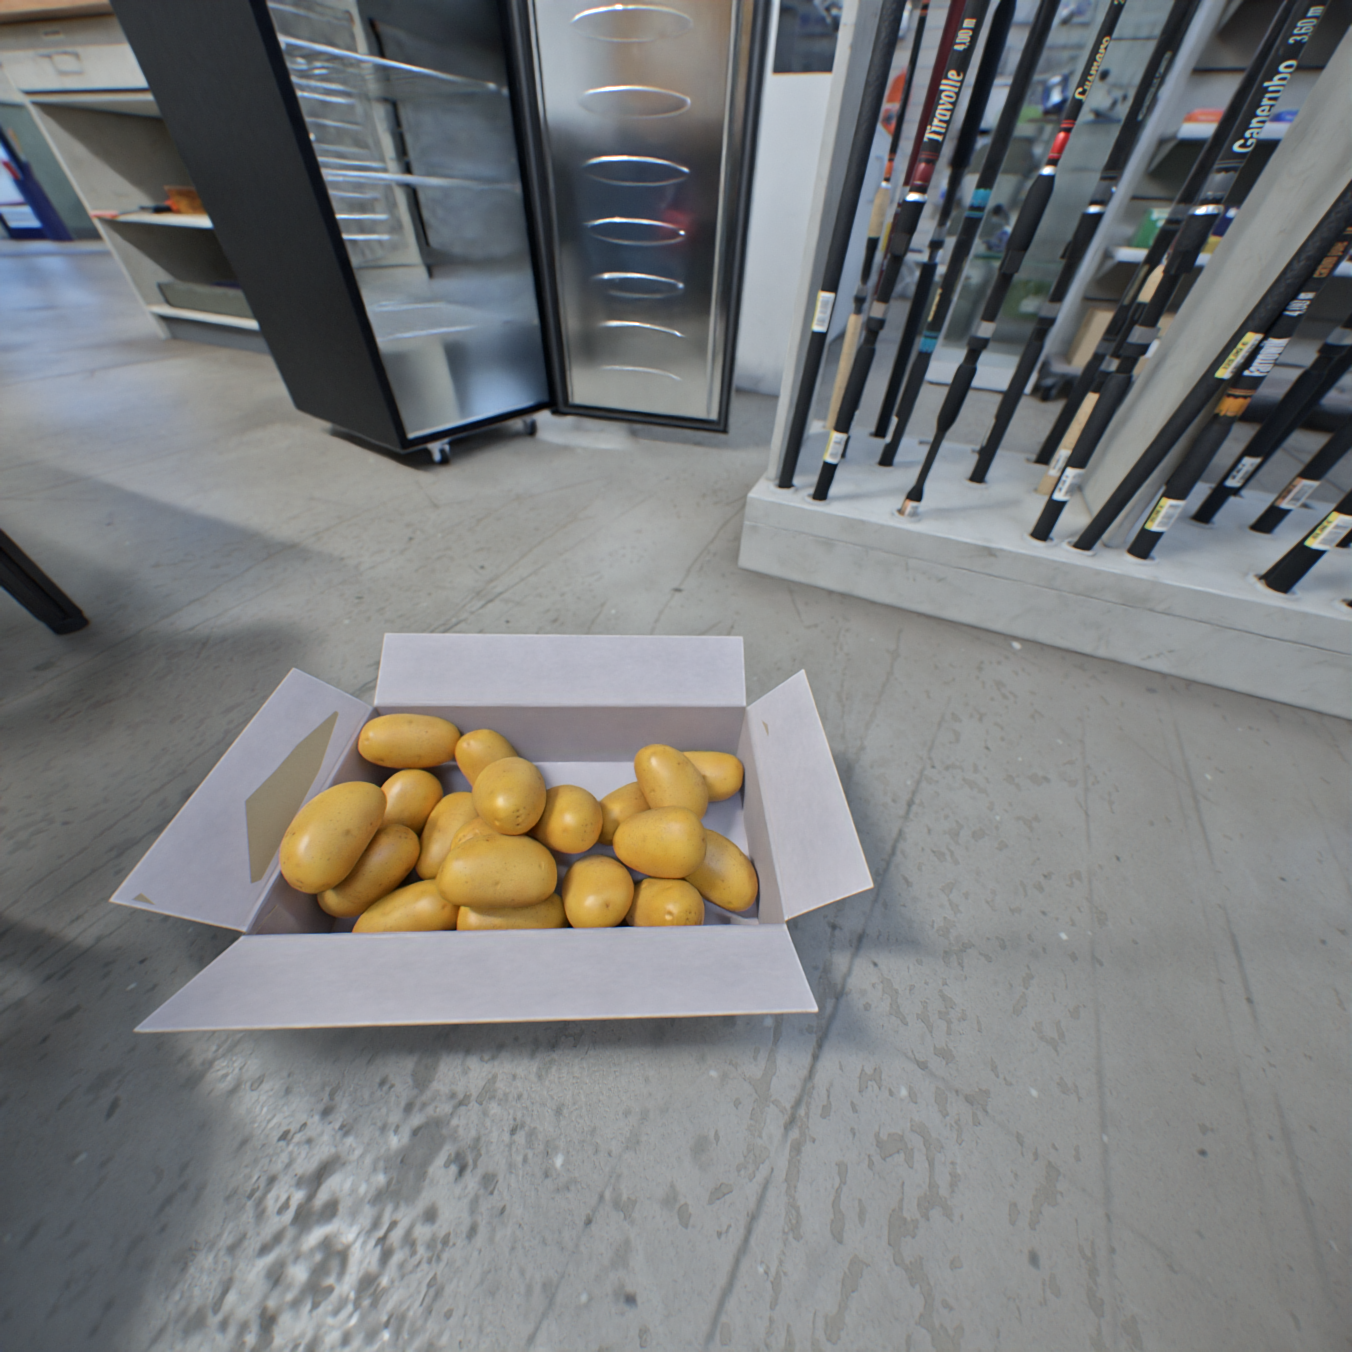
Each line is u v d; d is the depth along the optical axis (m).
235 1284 0.316
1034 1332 0.314
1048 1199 0.358
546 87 1.009
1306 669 0.711
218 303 2.000
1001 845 0.561
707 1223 0.343
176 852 0.361
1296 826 0.595
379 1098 0.384
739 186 1.051
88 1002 0.421
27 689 0.675
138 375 1.788
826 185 0.648
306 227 0.940
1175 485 0.679
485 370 1.538
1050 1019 0.439
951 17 0.617
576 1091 0.391
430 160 1.230
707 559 0.998
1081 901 0.518
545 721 0.564
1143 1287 0.330
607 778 0.605
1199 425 0.653
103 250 4.891
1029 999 0.450
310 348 1.168
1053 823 0.585
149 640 0.757
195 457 1.271
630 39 0.939
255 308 1.211
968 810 0.593
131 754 0.605
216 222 1.103
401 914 0.421
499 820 0.408
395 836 0.451
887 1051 0.418
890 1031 0.428
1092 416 0.665
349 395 1.184
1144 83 0.595
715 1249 0.334
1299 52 0.452
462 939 0.365
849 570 0.889
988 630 0.859
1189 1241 0.346
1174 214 0.764
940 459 1.042
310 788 0.449
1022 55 0.617
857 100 0.658
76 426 1.397
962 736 0.679
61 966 0.440
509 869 0.398
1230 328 0.638
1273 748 0.685
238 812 0.400
